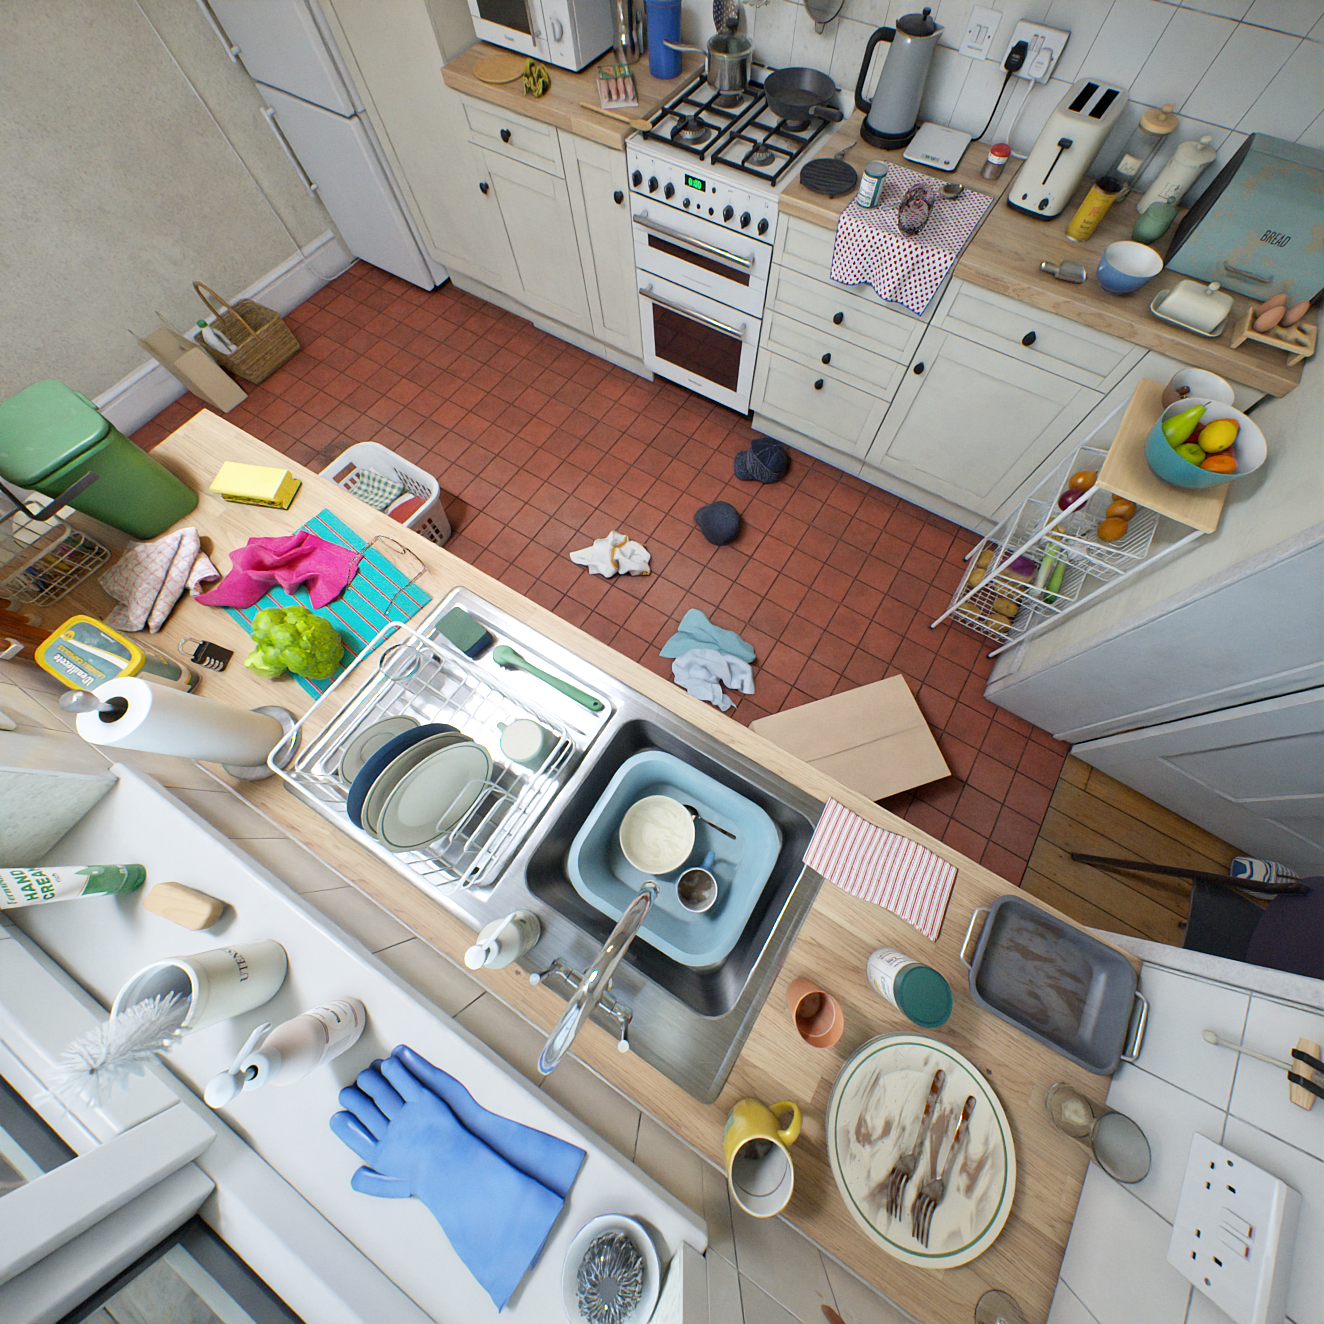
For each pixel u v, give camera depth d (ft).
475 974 2.448
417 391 7.743
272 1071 1.521
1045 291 4.172
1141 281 3.944
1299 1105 1.661
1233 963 2.094
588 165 5.423
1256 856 5.400
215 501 3.401
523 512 6.978
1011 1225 2.137
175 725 2.212
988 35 4.361
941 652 6.283
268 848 2.419
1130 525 5.090
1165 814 5.619
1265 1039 1.880
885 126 4.727
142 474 3.035
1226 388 3.805
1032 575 5.092
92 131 5.854
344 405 7.639
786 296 5.445
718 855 3.168
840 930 2.521
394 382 7.805
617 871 3.133
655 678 2.978
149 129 6.196
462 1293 1.647
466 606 3.128
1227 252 4.021
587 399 7.704
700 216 5.220
